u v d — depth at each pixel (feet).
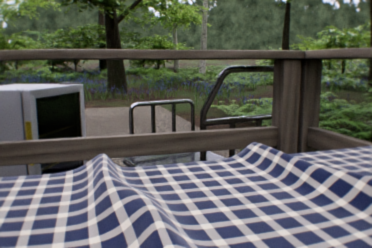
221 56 4.611
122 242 1.265
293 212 1.567
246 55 4.701
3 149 4.211
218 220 1.492
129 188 1.612
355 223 1.427
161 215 1.302
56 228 1.422
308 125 5.190
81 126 6.378
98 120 20.050
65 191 1.848
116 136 4.572
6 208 1.617
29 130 5.013
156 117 21.082
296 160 1.993
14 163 4.272
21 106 4.940
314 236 1.340
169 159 8.013
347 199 1.624
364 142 4.106
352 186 1.662
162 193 1.803
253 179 2.023
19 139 5.030
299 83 5.037
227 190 1.854
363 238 1.287
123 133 16.097
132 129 8.093
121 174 2.056
